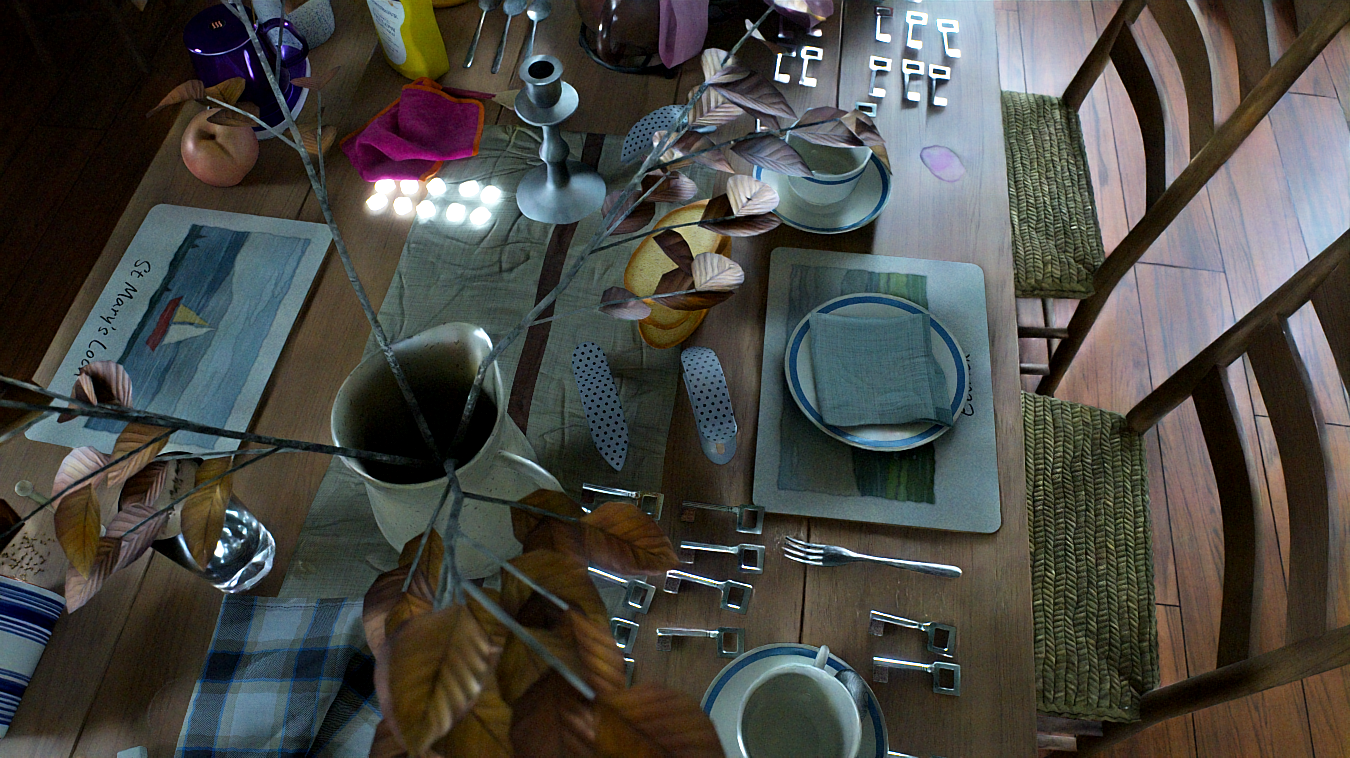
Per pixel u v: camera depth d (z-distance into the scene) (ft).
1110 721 3.603
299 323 2.969
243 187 3.269
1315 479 2.836
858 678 2.308
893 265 3.053
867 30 3.669
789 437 2.735
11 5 7.701
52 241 6.347
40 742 2.310
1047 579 3.581
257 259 3.082
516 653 1.031
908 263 3.057
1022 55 7.253
